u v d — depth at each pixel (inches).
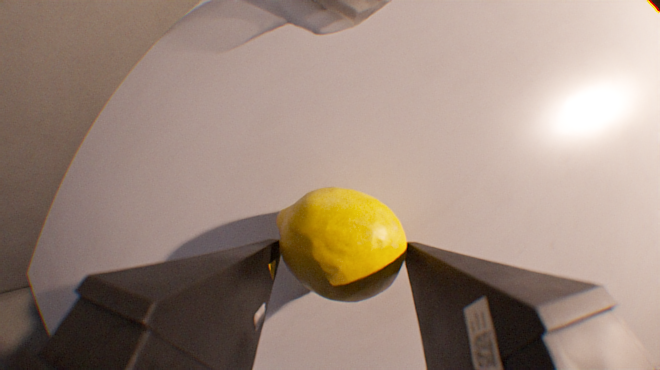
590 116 5.04
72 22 7.45
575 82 5.20
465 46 5.83
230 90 6.58
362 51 6.19
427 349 2.74
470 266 2.34
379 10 6.26
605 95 4.95
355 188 5.89
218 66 6.74
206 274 1.97
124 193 6.87
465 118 5.68
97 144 7.40
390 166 5.83
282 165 6.16
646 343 3.60
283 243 4.12
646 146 4.46
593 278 4.57
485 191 5.46
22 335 12.82
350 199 4.08
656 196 4.22
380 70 6.07
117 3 8.94
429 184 5.67
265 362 5.74
